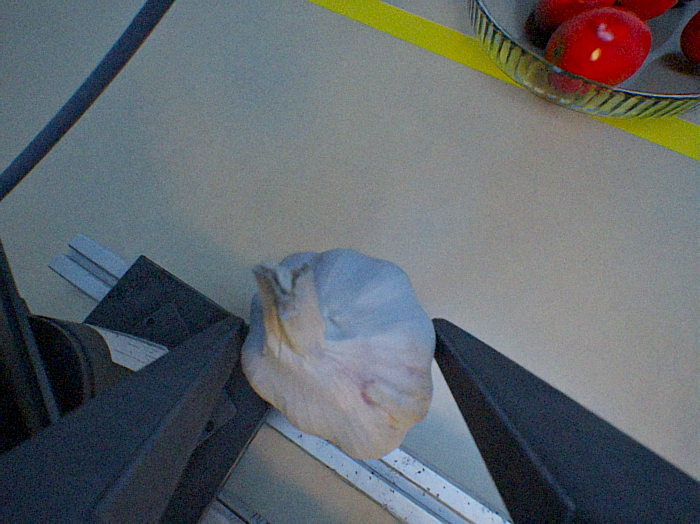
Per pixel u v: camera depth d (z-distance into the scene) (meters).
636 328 0.234
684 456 0.207
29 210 0.273
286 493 0.204
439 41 0.330
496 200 0.270
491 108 0.301
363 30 0.337
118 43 0.085
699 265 0.249
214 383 0.078
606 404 0.218
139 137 0.296
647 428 0.213
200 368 0.073
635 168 0.278
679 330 0.233
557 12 0.289
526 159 0.283
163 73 0.322
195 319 0.204
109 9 0.354
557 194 0.271
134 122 0.302
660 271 0.248
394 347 0.079
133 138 0.296
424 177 0.278
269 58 0.326
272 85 0.315
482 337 0.233
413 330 0.082
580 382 0.223
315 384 0.077
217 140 0.294
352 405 0.079
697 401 0.218
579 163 0.280
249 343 0.089
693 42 0.288
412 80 0.314
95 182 0.281
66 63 0.328
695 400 0.218
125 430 0.053
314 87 0.313
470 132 0.293
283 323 0.059
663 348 0.229
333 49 0.329
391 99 0.307
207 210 0.271
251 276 0.251
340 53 0.327
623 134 0.290
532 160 0.282
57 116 0.091
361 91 0.310
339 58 0.325
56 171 0.285
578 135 0.290
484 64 0.319
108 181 0.281
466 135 0.292
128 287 0.212
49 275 0.254
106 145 0.294
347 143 0.291
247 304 0.244
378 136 0.293
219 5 0.353
